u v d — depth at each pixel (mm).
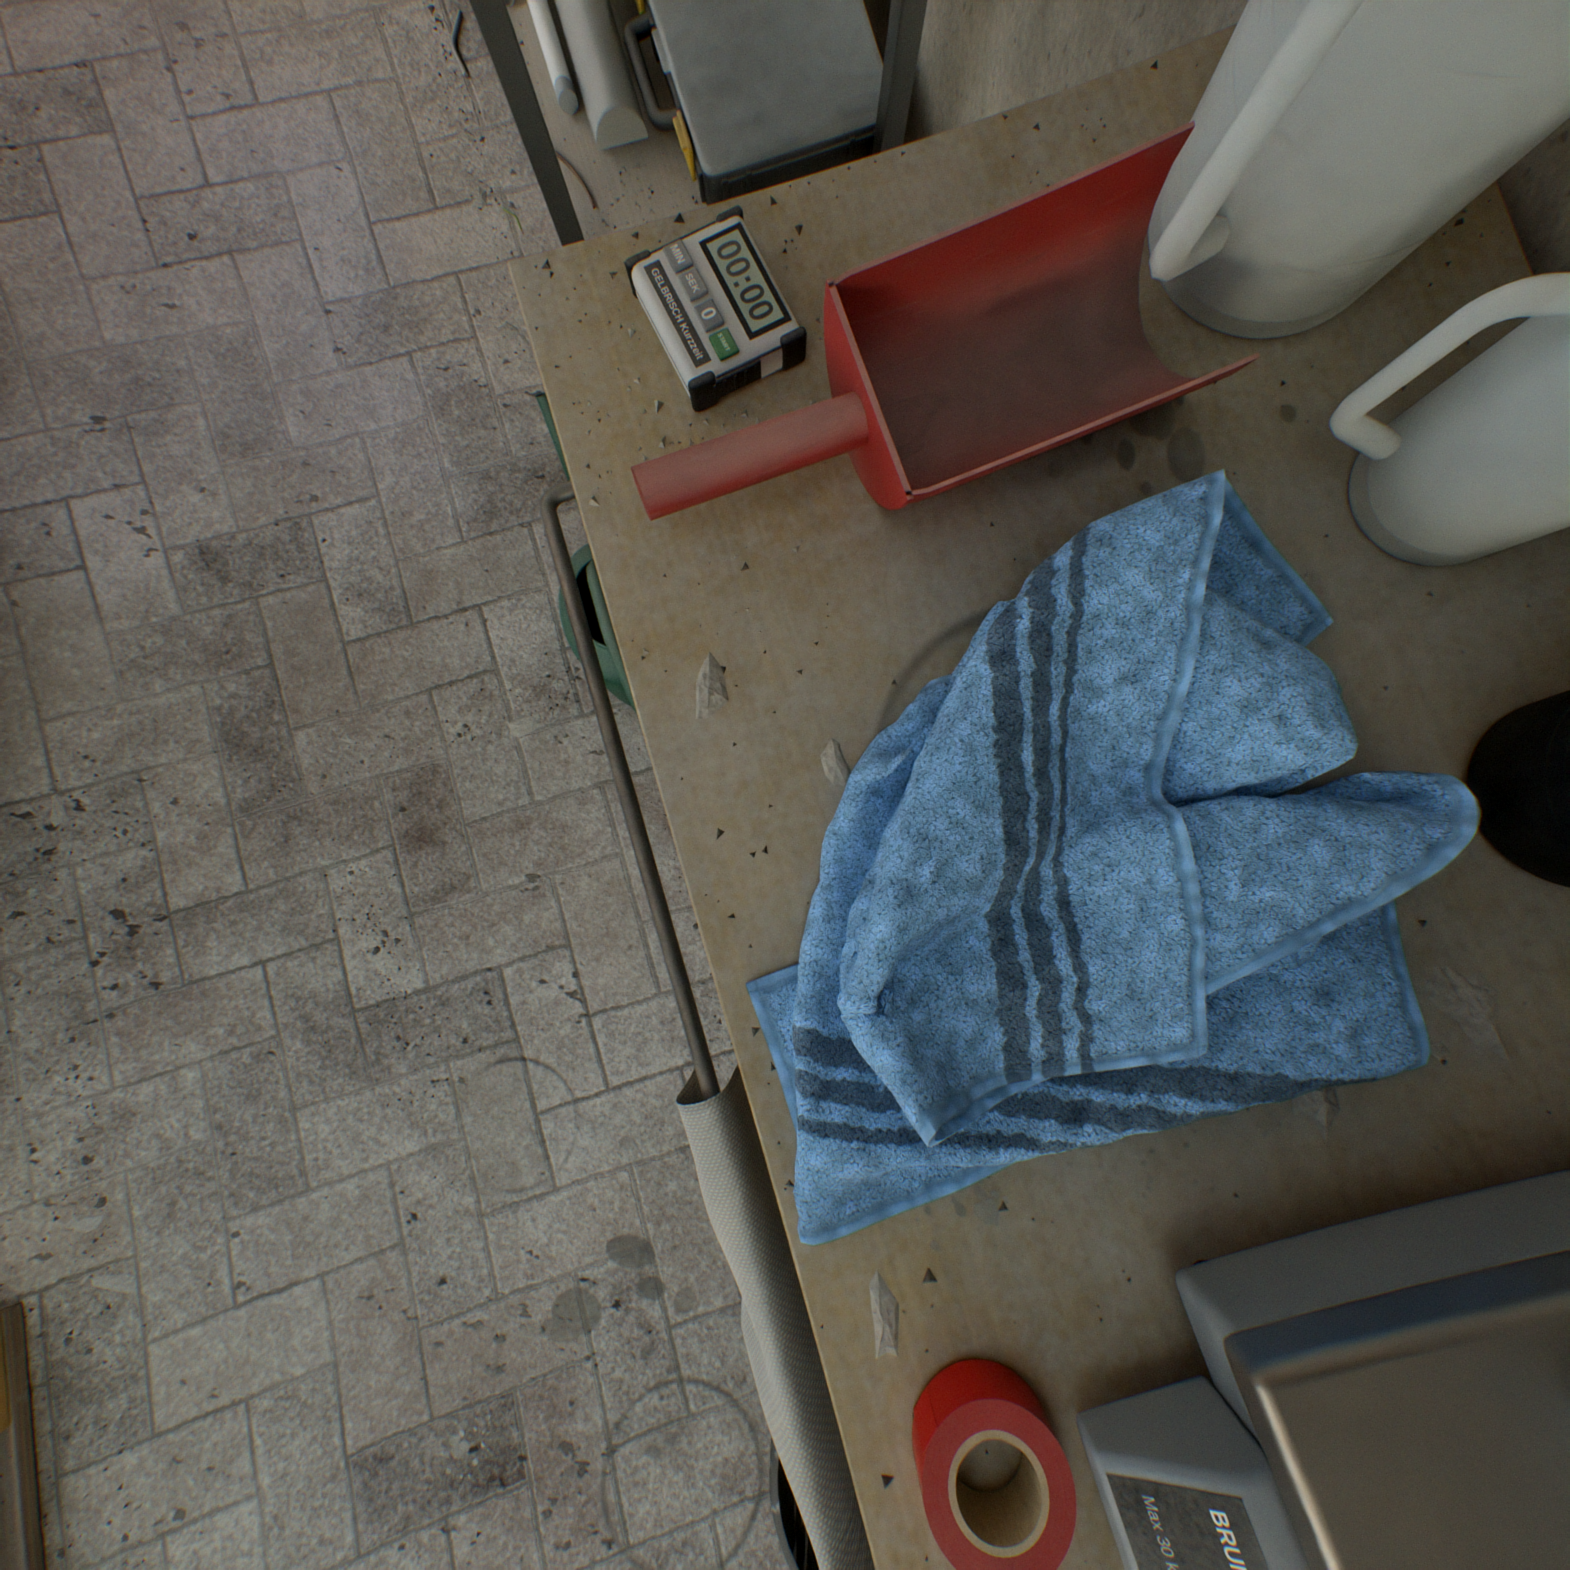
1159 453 329
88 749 1073
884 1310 287
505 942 1041
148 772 1070
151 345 1143
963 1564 261
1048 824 271
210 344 1144
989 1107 274
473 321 1150
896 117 786
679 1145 1008
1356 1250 264
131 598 1099
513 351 1144
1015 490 327
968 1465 283
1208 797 288
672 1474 964
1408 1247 261
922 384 325
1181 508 275
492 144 1182
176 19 1200
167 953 1040
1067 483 328
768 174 838
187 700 1082
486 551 1107
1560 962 304
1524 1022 301
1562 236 339
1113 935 276
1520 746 288
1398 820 274
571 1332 982
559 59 856
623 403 333
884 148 815
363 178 1175
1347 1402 217
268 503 1116
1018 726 265
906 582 323
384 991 1033
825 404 286
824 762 313
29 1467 964
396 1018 1029
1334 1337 224
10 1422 958
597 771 1068
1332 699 271
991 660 270
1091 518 326
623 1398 974
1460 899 307
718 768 313
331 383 1138
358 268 1159
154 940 1042
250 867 1054
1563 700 285
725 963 304
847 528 326
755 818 311
